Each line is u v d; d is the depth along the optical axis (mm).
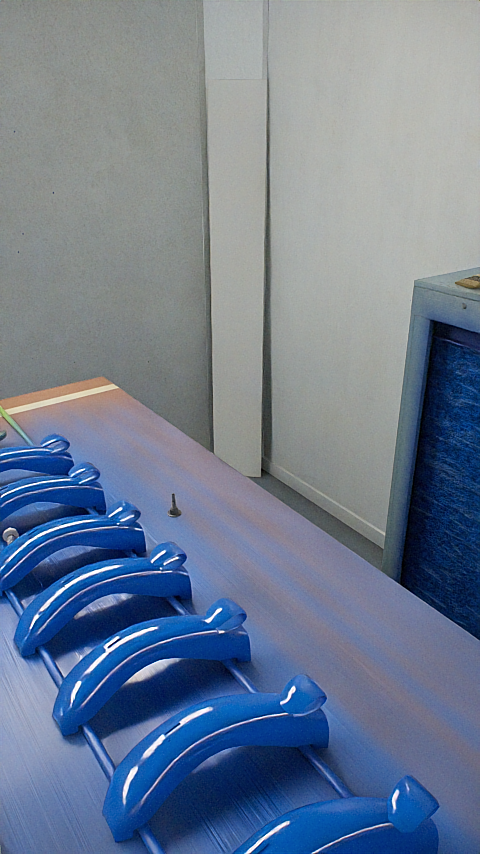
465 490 1305
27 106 1609
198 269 2078
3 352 1796
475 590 1354
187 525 732
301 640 568
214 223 1988
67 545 651
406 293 1609
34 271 1766
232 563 668
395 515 1422
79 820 422
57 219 1753
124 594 625
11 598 610
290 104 1773
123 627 584
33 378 1876
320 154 1729
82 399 1068
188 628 523
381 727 486
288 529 724
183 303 2090
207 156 1950
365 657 550
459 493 1320
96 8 1622
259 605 610
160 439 931
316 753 459
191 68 1824
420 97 1430
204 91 1869
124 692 517
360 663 544
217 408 2235
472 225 1407
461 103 1353
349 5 1524
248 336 2116
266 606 608
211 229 1996
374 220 1633
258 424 2237
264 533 717
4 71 1551
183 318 2111
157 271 1992
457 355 1236
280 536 711
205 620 533
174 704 506
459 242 1445
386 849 382
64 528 651
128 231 1888
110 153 1774
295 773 452
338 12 1556
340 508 2048
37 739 478
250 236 1988
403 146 1502
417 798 371
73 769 455
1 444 919
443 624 586
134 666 503
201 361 2218
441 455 1333
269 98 1837
